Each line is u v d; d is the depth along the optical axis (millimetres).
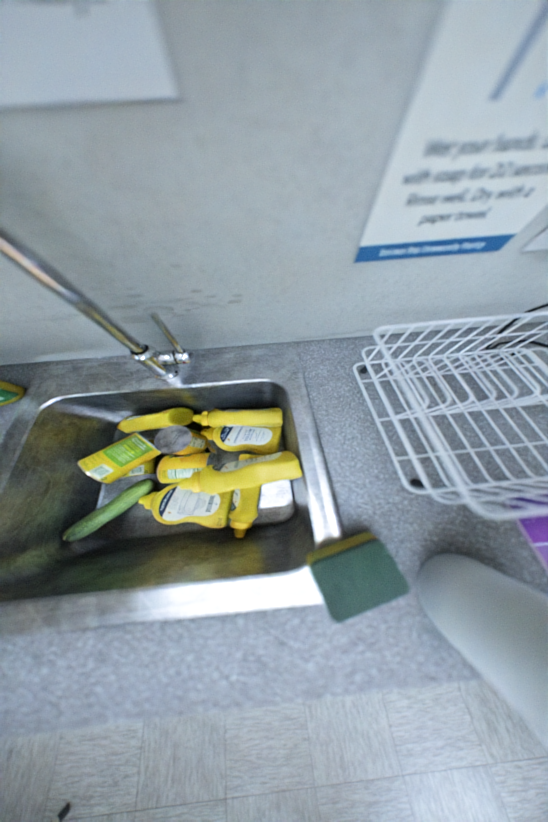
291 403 348
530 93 144
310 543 270
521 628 146
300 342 418
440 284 310
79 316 306
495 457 279
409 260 266
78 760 689
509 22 118
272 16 112
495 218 222
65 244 211
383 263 266
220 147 157
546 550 244
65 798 655
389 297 327
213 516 361
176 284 269
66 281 193
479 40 123
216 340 396
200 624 222
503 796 640
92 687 202
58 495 360
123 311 305
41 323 313
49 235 203
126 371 389
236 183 178
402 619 220
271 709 732
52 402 364
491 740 690
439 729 703
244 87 133
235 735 706
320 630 218
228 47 120
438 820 623
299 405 346
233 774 669
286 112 144
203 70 126
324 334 409
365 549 223
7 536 289
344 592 207
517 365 265
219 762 681
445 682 199
